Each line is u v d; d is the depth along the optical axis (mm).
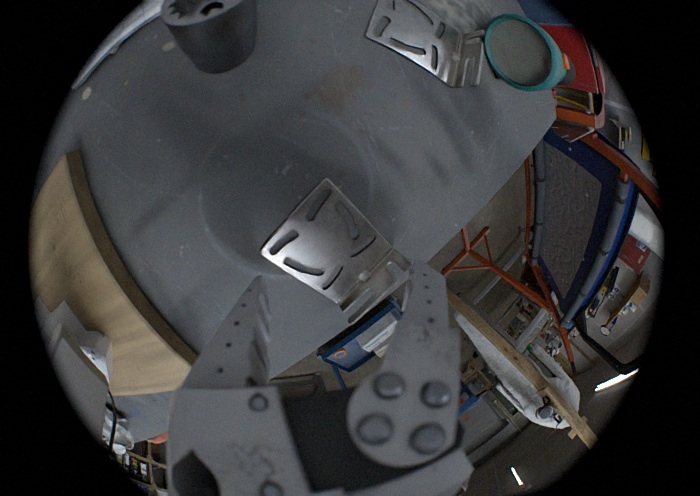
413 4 64
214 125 71
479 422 3888
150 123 56
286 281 119
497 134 130
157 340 84
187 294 98
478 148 129
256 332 63
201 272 97
